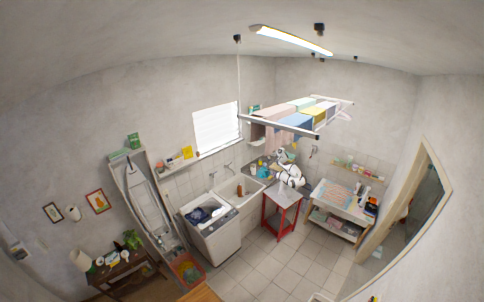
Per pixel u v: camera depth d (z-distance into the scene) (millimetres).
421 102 1043
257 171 2772
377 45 593
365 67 1643
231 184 2588
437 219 397
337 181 2566
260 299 1634
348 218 1996
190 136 1934
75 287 1016
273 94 2863
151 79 1392
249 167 2915
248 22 560
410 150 1251
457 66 235
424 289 224
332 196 2293
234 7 389
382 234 1430
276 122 889
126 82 1226
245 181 2769
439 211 396
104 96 1117
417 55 450
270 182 2515
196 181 2197
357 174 2250
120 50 641
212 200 2175
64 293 849
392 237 1980
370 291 731
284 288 1740
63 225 979
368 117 1869
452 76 374
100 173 1260
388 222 1358
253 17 494
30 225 648
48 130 784
